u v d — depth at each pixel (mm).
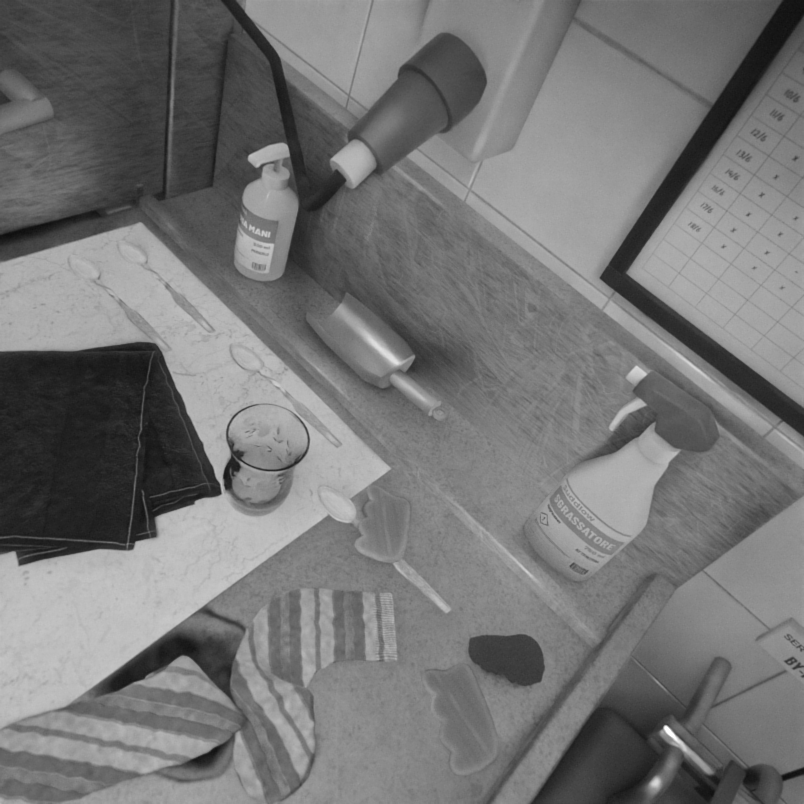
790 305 597
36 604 595
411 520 765
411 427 853
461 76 605
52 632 585
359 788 579
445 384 886
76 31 745
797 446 655
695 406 606
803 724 787
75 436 675
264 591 664
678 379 686
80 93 797
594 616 755
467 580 738
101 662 581
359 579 701
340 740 599
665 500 736
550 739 623
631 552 799
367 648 651
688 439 609
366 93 816
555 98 665
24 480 631
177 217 975
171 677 570
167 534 670
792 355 614
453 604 714
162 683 568
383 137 601
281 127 884
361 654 646
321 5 804
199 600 638
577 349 728
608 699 997
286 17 848
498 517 803
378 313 914
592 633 720
